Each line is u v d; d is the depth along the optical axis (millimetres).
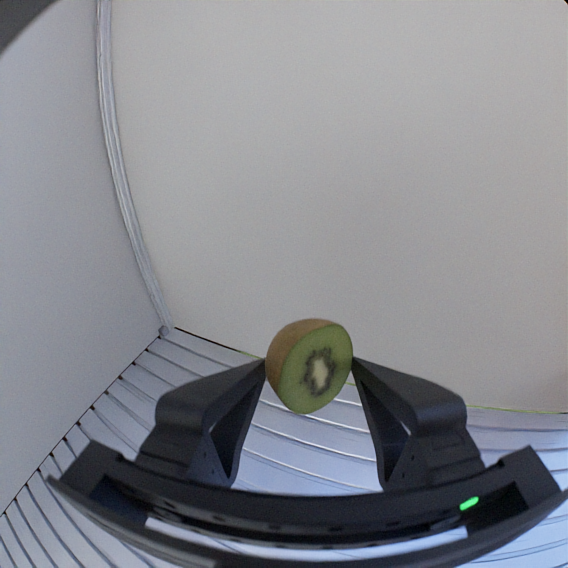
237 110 219
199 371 430
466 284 224
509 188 151
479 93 119
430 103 147
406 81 145
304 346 109
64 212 259
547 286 170
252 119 220
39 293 241
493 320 227
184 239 362
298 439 315
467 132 146
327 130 201
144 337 471
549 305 177
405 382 80
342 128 195
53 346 268
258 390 121
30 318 228
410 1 91
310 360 113
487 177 158
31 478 176
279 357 108
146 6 147
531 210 148
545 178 124
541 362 213
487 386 279
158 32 174
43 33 93
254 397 114
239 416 102
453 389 312
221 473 72
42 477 192
